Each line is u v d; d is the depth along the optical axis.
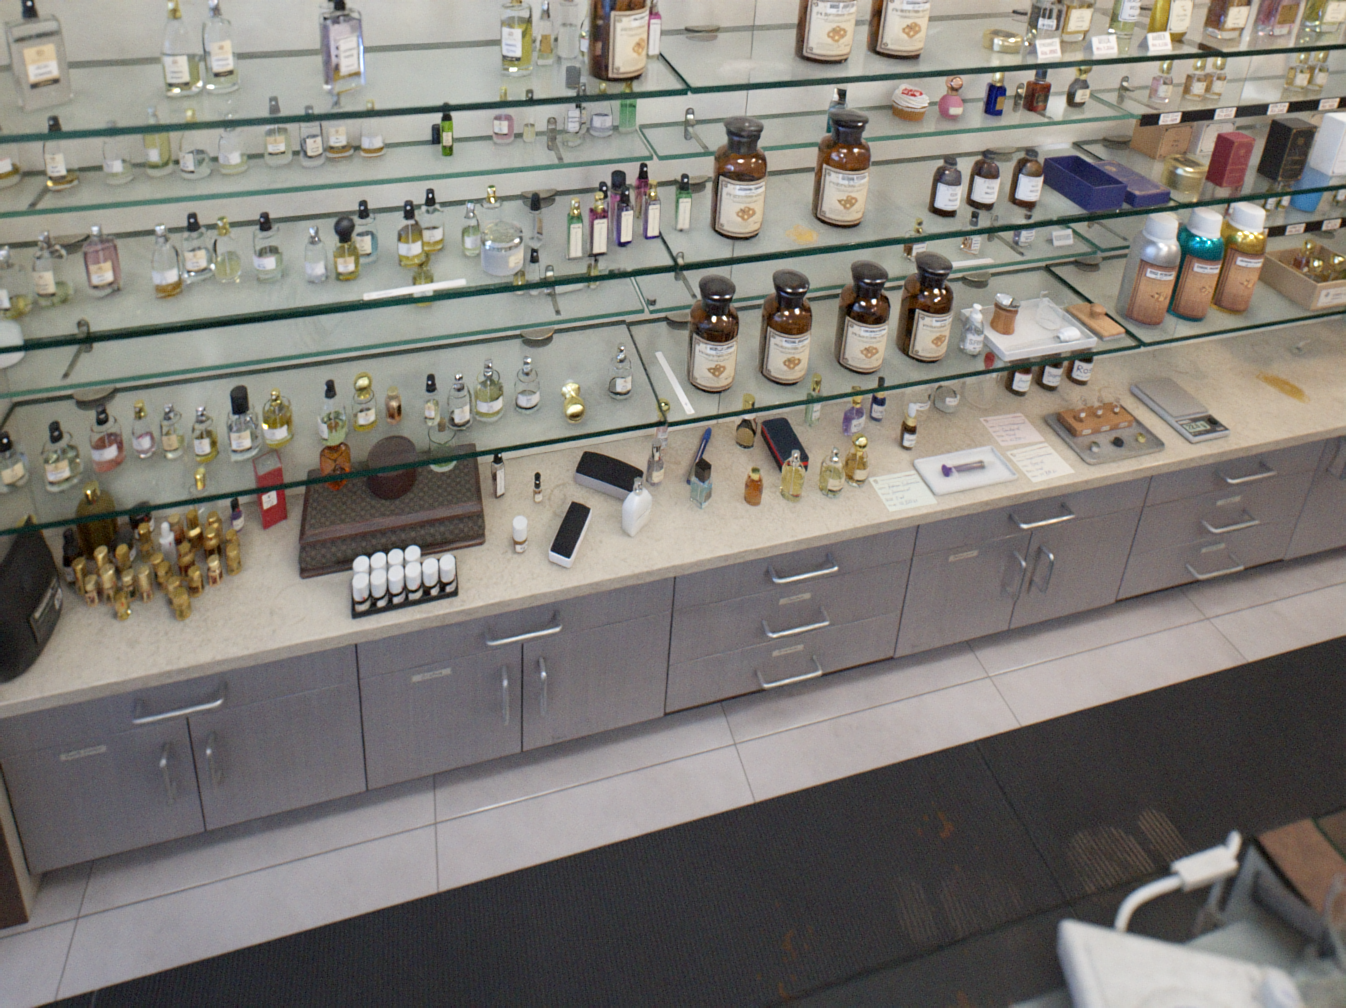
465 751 1.455
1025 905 1.347
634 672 1.497
